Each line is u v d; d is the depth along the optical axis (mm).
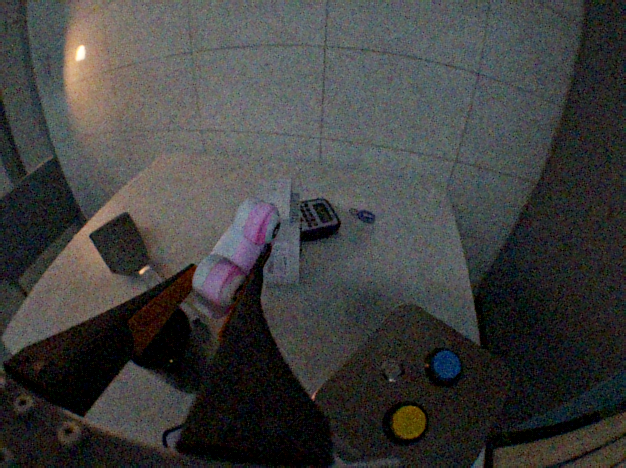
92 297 315
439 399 152
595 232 286
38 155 1234
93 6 388
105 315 82
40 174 549
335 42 433
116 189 833
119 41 467
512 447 357
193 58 494
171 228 436
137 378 242
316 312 330
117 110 612
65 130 693
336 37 426
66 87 570
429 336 191
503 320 552
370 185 549
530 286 471
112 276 349
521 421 341
